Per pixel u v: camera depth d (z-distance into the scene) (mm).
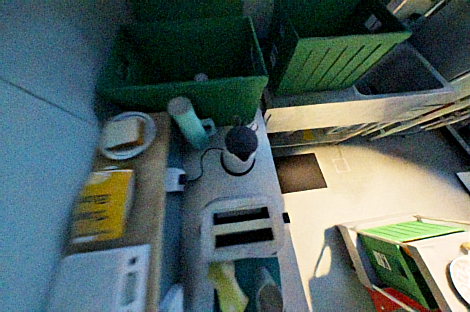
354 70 602
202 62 638
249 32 499
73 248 295
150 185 345
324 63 553
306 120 844
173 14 621
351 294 1086
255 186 529
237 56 630
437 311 794
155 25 484
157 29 496
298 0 587
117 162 369
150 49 558
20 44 260
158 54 581
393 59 928
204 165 561
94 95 402
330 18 666
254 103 493
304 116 791
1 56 235
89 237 262
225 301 390
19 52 258
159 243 301
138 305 247
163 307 289
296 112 737
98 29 441
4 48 240
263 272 393
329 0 599
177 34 518
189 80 726
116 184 283
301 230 1254
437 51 781
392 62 935
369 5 579
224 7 621
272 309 334
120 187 288
